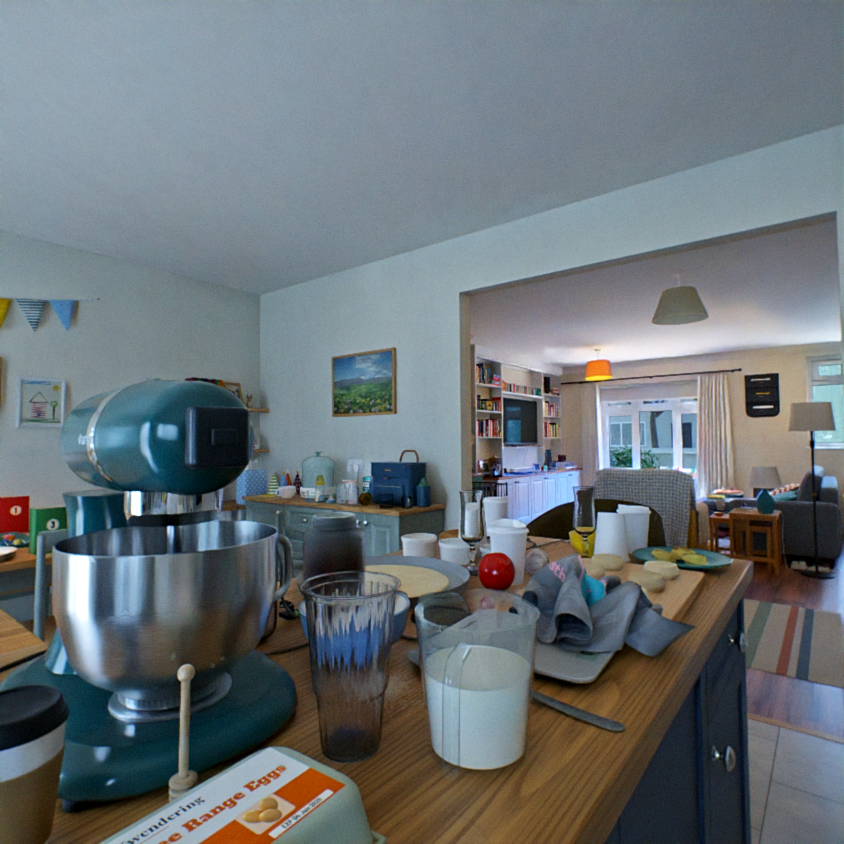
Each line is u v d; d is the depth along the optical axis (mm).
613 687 603
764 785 1816
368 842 320
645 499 4570
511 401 7638
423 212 2857
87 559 430
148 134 2120
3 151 2235
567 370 8903
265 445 4329
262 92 1871
